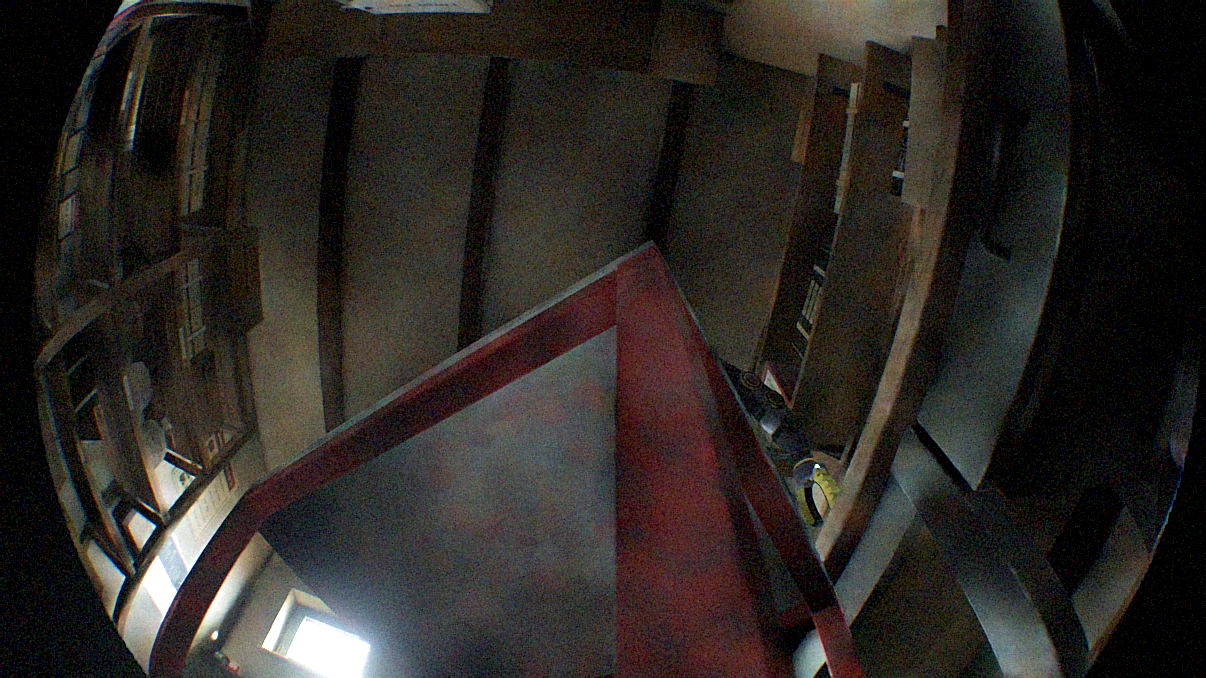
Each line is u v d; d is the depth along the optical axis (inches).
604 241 90.58
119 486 46.77
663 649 3.29
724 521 4.20
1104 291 10.90
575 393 14.92
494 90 78.41
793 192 87.61
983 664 22.93
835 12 40.48
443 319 94.97
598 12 52.71
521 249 91.00
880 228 46.79
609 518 16.31
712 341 96.13
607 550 16.75
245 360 96.38
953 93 14.60
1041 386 12.53
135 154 45.44
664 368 7.26
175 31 40.12
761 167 86.38
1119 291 10.88
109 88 28.90
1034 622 8.00
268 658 76.95
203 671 58.55
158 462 48.77
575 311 13.11
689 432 5.62
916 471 16.56
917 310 16.81
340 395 98.17
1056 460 12.83
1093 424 12.47
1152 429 13.01
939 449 16.19
